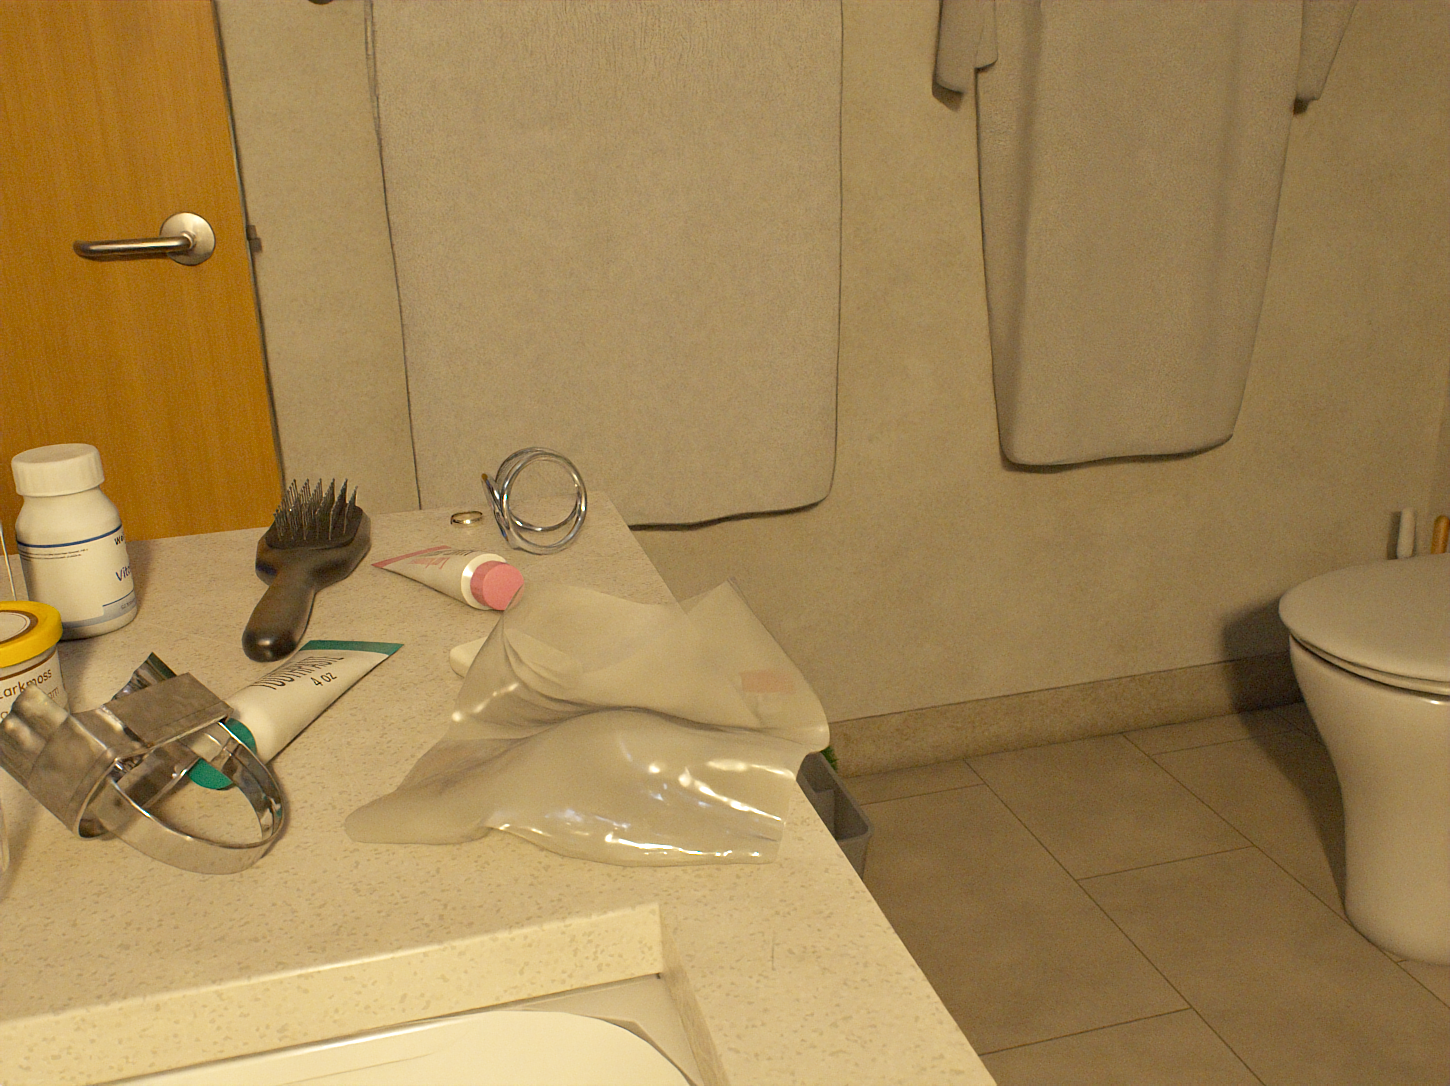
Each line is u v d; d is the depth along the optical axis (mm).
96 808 497
